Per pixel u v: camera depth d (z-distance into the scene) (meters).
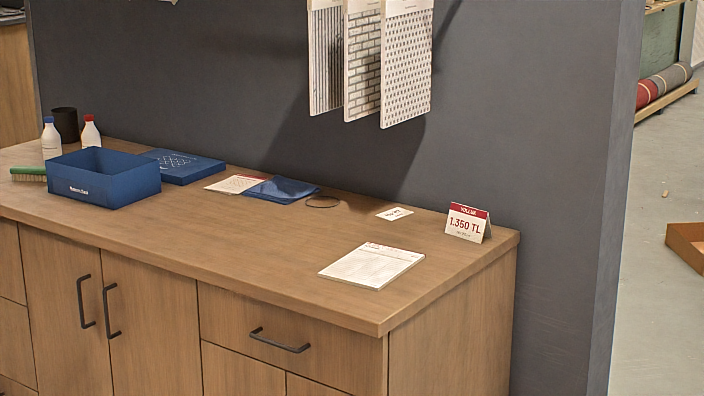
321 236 2.253
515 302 2.350
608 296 2.296
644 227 4.810
